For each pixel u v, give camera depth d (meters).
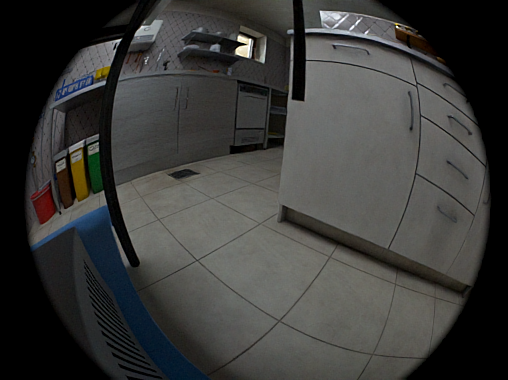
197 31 1.048
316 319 0.369
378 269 0.519
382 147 0.415
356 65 0.349
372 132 0.422
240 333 0.331
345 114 0.461
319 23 1.360
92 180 0.821
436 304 0.205
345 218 0.574
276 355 0.269
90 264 0.106
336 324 0.341
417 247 0.381
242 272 0.531
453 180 0.218
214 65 1.773
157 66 1.149
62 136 0.515
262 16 1.441
